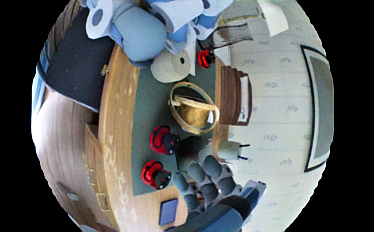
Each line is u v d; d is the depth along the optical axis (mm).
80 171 608
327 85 182
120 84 232
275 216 331
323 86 240
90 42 366
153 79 294
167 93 329
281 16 301
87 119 720
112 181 204
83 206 491
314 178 174
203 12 86
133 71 253
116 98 226
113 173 210
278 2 411
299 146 392
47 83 197
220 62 590
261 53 603
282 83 511
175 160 350
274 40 533
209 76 496
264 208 431
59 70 257
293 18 350
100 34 51
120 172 223
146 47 56
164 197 313
